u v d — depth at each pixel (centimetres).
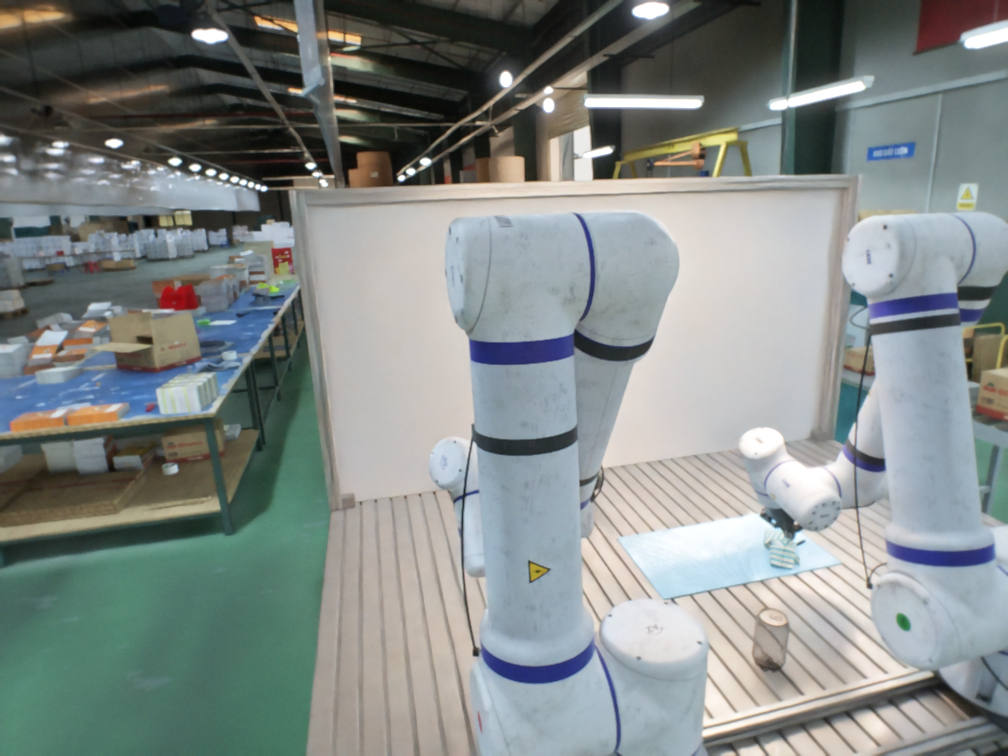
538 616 75.5
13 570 317.4
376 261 181.8
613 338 77.1
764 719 105.7
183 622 272.4
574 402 74.3
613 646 84.5
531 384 69.6
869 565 153.8
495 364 69.9
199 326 589.4
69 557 328.7
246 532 349.8
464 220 68.1
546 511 73.0
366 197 172.9
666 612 90.9
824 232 214.9
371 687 120.8
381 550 170.4
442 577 156.7
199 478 377.6
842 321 222.5
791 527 154.3
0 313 1218.0
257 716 219.1
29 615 279.7
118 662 248.0
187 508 342.8
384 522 185.8
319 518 363.3
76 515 333.9
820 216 212.9
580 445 94.2
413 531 179.9
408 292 186.4
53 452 393.4
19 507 331.7
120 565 319.6
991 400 275.3
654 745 83.6
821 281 219.7
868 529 171.3
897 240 94.4
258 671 241.3
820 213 212.6
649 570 155.5
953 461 95.0
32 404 351.1
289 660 246.9
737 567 155.0
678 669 80.5
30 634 266.4
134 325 440.9
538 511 72.7
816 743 104.8
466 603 83.9
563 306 69.9
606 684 81.3
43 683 237.0
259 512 373.2
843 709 109.6
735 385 222.3
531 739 77.1
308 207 173.6
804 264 216.3
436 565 162.2
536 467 71.6
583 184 186.4
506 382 69.8
